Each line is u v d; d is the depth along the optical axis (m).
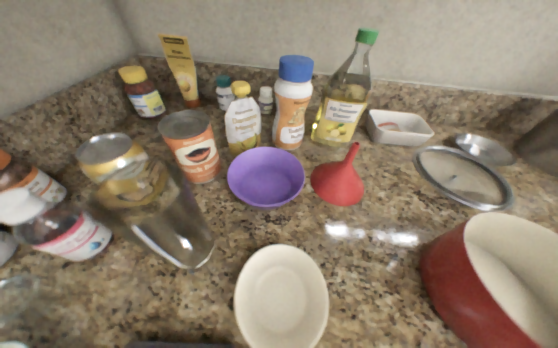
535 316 0.222
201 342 0.192
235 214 0.295
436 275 0.222
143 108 0.430
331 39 0.423
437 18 0.379
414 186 0.362
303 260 0.223
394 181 0.368
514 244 0.246
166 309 0.208
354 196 0.319
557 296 0.221
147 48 0.475
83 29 0.357
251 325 0.184
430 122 0.535
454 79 0.461
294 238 0.274
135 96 0.407
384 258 0.263
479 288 0.175
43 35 0.301
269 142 0.428
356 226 0.295
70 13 0.334
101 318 0.199
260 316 0.203
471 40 0.400
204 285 0.226
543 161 0.415
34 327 0.191
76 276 0.224
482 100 0.475
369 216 0.309
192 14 0.413
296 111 0.338
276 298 0.216
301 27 0.412
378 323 0.212
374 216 0.309
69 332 0.190
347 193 0.314
